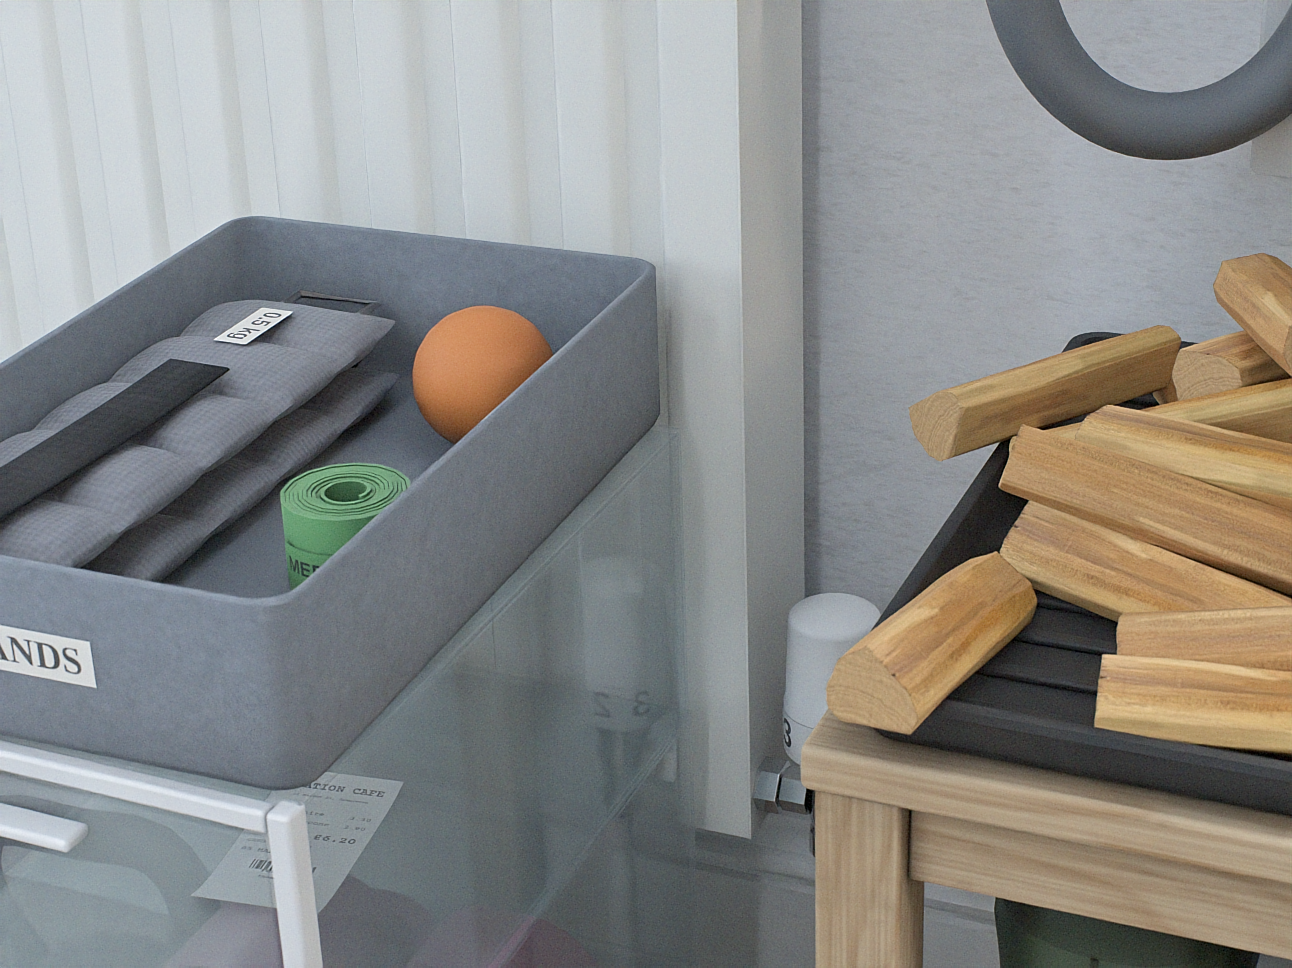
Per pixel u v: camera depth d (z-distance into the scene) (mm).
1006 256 1140
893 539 1228
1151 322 1125
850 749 839
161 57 1163
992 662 875
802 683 1146
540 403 958
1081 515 897
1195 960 871
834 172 1157
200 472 954
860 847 854
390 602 859
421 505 871
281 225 1129
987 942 1284
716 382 1106
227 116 1154
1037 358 1156
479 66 1087
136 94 1170
